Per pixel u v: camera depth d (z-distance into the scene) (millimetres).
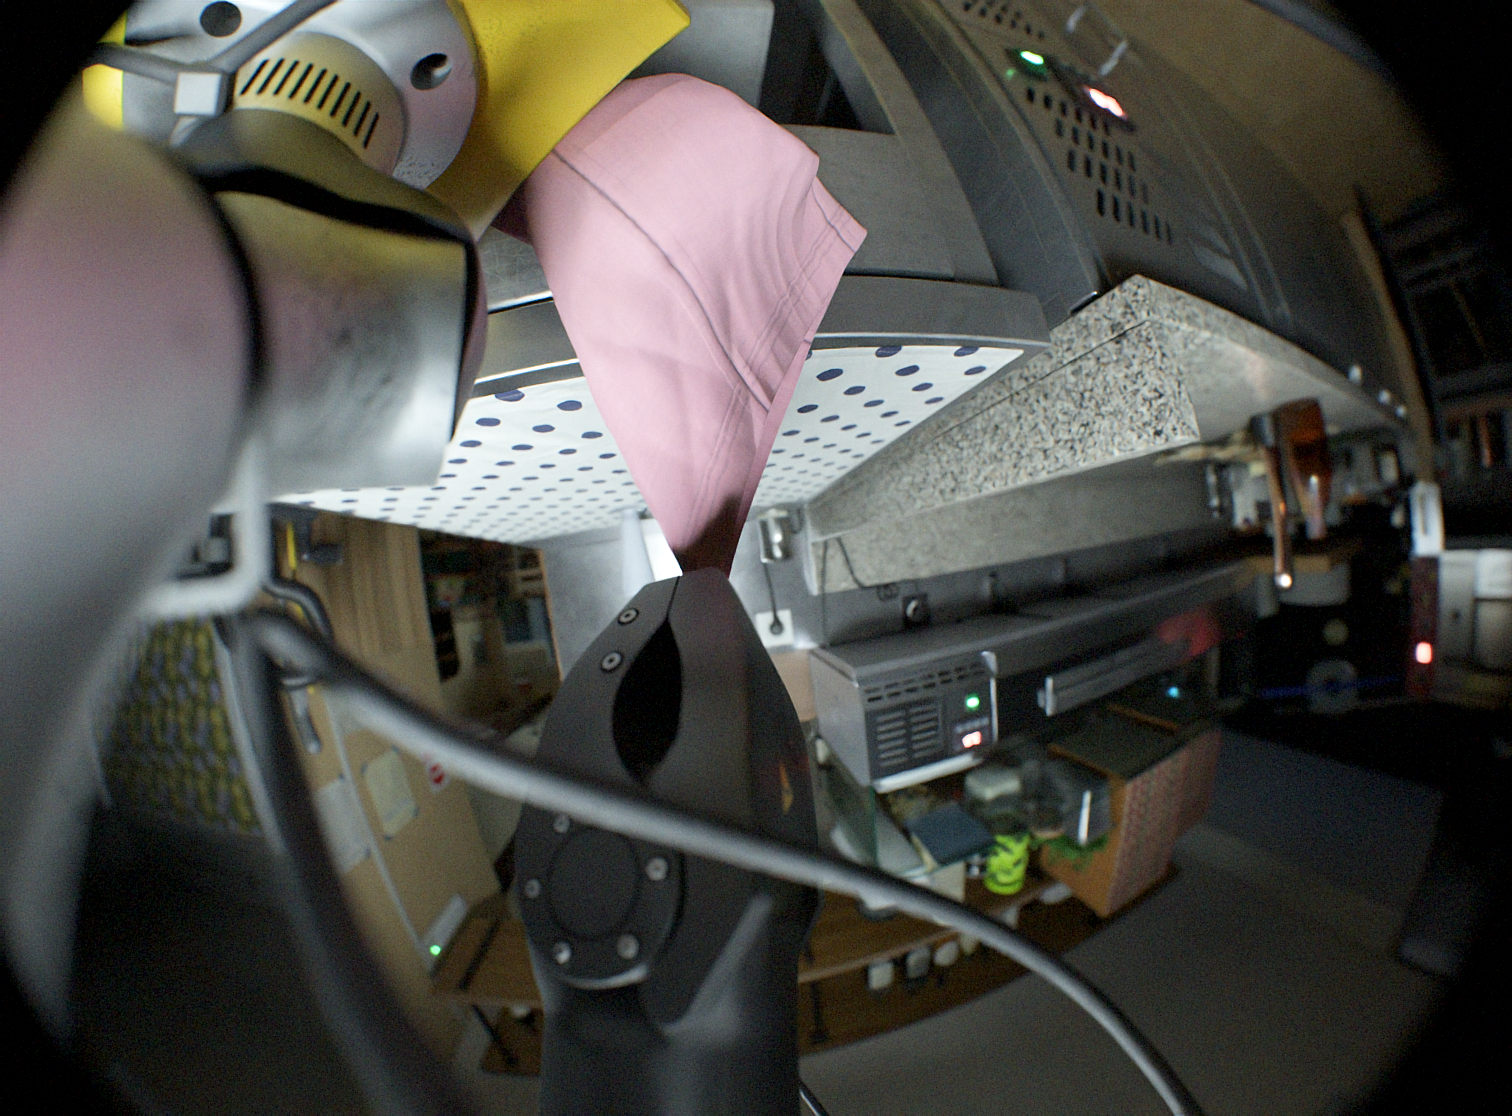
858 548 994
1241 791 1279
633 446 136
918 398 297
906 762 761
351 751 1123
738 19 251
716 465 155
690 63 304
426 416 71
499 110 87
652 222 110
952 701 769
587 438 289
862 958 1033
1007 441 316
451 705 5175
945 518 1017
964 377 260
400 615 1554
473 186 115
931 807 1037
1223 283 212
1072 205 195
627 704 112
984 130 218
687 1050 56
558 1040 59
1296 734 1285
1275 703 1455
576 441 291
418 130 72
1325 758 1062
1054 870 1105
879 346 211
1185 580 909
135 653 729
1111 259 193
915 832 929
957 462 392
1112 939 1088
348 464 67
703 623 118
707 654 107
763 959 71
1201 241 210
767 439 184
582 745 99
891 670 797
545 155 112
